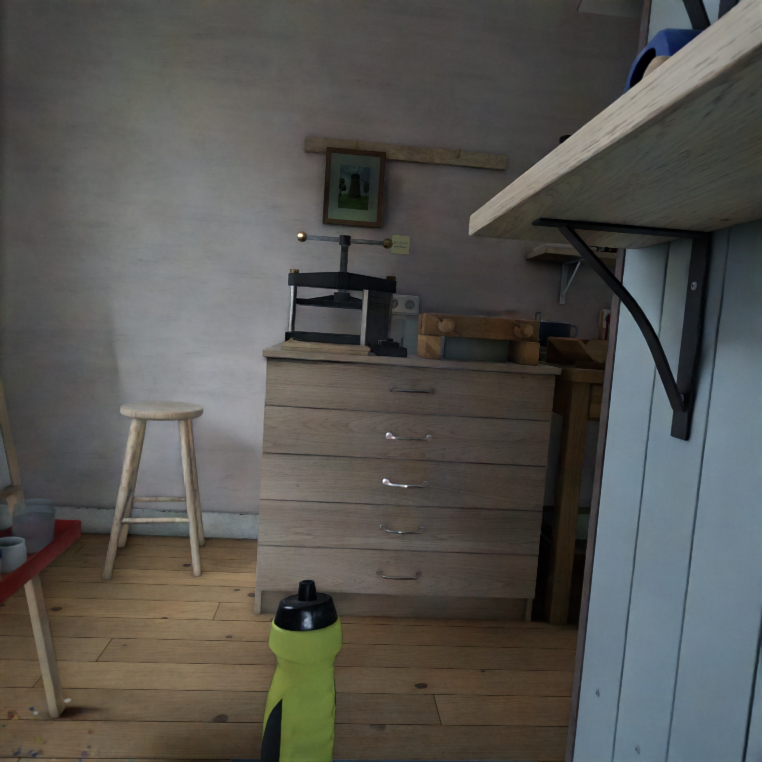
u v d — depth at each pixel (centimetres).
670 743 54.5
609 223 52.0
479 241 253.8
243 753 131.1
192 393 251.0
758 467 45.5
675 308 57.9
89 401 248.1
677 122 27.4
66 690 148.4
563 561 197.5
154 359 248.4
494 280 256.0
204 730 137.5
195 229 244.6
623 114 29.6
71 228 240.9
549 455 265.5
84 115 237.1
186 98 239.4
